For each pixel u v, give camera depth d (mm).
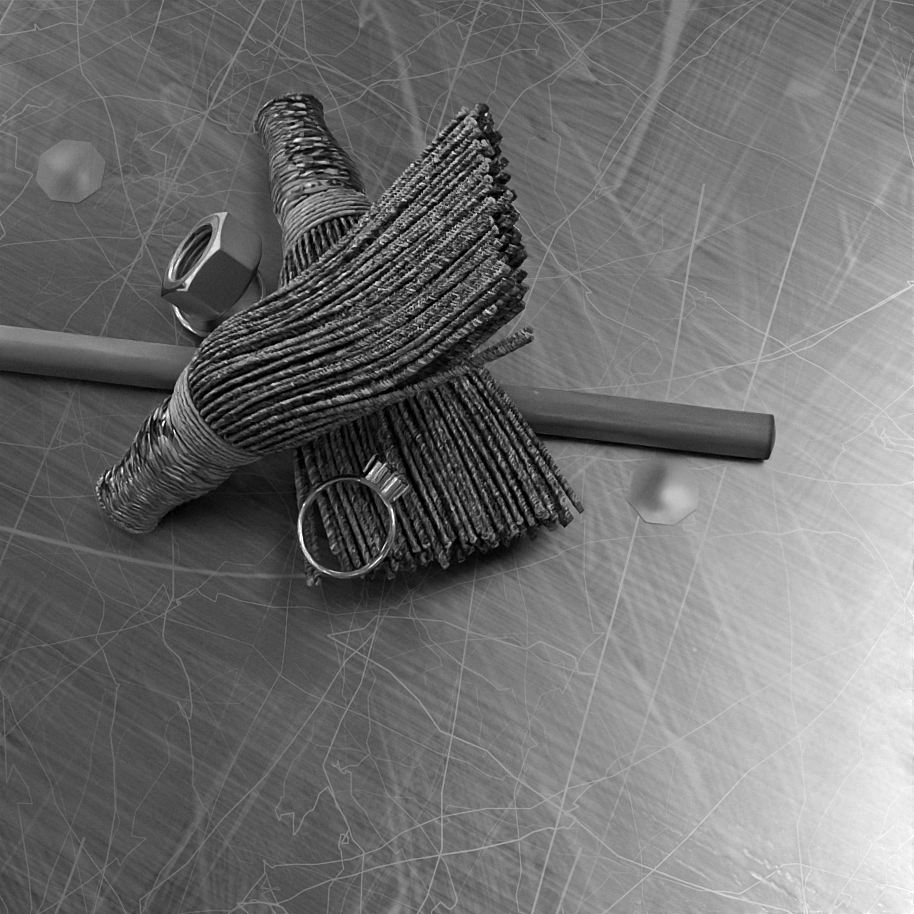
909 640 402
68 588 408
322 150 412
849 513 409
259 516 411
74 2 443
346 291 375
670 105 434
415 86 436
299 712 400
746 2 440
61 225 429
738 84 435
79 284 425
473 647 403
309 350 370
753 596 405
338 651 403
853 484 411
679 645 402
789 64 436
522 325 421
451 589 406
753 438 405
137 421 417
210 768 397
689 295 422
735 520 409
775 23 439
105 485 401
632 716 399
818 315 421
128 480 396
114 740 399
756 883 390
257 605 406
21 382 420
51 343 413
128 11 442
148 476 392
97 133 435
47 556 409
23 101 437
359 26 440
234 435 377
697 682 400
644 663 401
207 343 382
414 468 392
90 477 414
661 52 438
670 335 420
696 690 400
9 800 396
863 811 393
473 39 439
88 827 395
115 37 441
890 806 393
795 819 393
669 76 436
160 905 390
